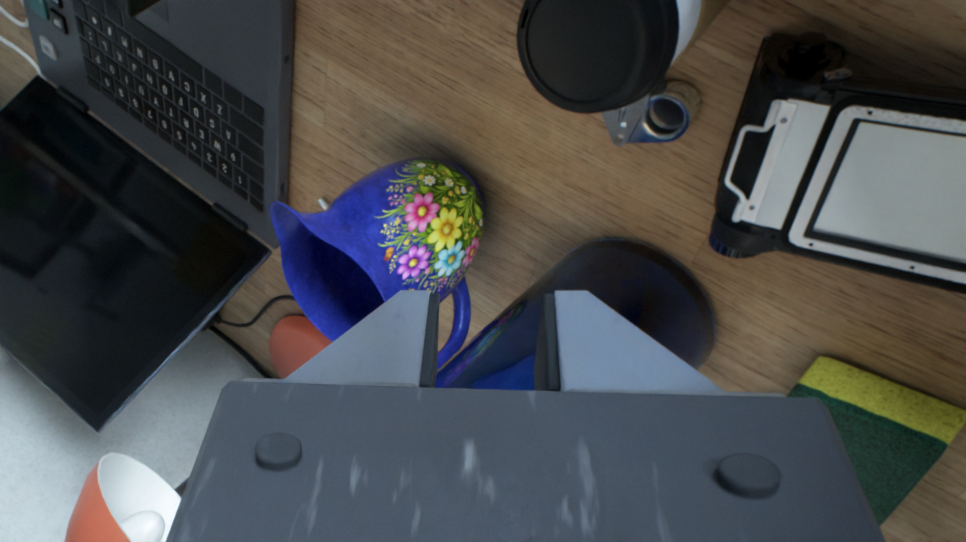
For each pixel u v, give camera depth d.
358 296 0.659
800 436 0.110
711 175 0.497
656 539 0.101
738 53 0.451
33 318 0.839
